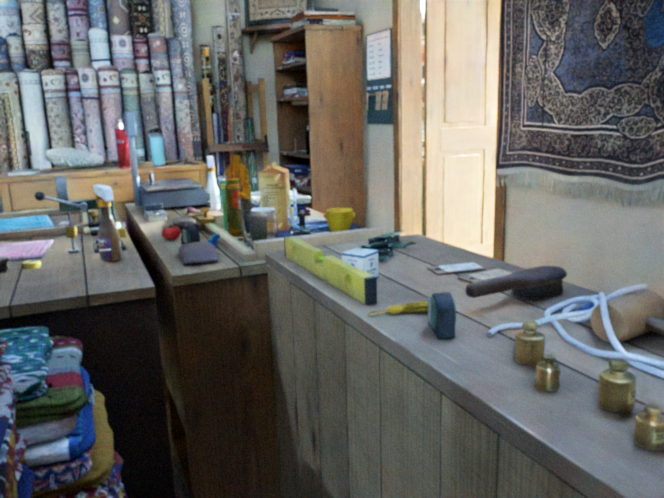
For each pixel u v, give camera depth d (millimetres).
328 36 4162
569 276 2747
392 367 957
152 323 1542
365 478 1114
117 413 1551
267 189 2025
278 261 1468
